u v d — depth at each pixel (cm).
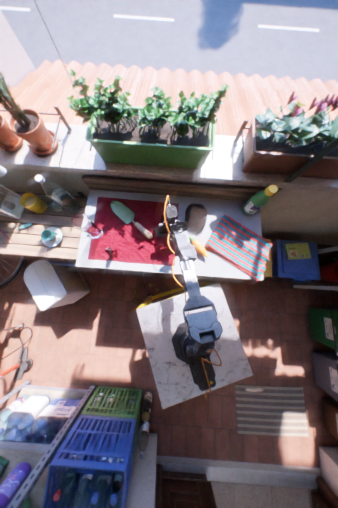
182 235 64.4
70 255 94.6
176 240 62.5
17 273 157.8
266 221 124.2
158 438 139.5
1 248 95.0
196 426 141.4
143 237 85.7
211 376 74.9
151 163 75.2
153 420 141.9
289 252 131.8
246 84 199.5
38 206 93.5
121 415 116.6
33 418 115.7
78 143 78.9
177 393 78.1
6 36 162.3
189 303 51.3
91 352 151.6
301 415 143.5
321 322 146.3
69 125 80.9
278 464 136.9
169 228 72.0
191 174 76.4
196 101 51.3
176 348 81.0
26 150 77.9
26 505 82.9
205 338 46.7
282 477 134.9
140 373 148.8
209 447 138.7
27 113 69.6
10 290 161.4
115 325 156.3
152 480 106.9
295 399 145.8
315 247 135.0
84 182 84.6
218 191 83.5
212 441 139.5
